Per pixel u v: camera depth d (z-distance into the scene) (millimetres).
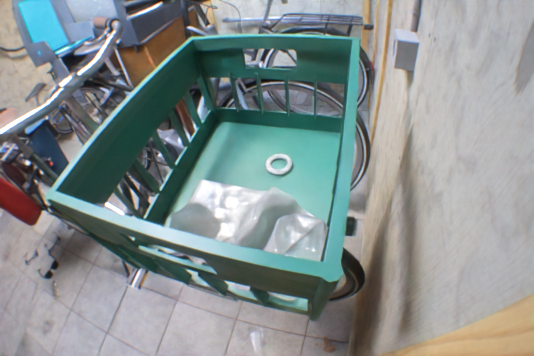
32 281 1199
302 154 585
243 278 256
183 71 524
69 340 976
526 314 94
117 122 369
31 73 1750
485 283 167
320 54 494
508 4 147
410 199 471
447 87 314
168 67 467
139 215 436
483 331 130
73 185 301
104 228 273
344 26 1621
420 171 426
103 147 348
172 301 1130
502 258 152
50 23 1080
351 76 362
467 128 248
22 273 1234
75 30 1200
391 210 644
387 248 614
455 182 271
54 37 1123
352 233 519
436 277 277
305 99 2042
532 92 131
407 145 548
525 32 131
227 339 1002
